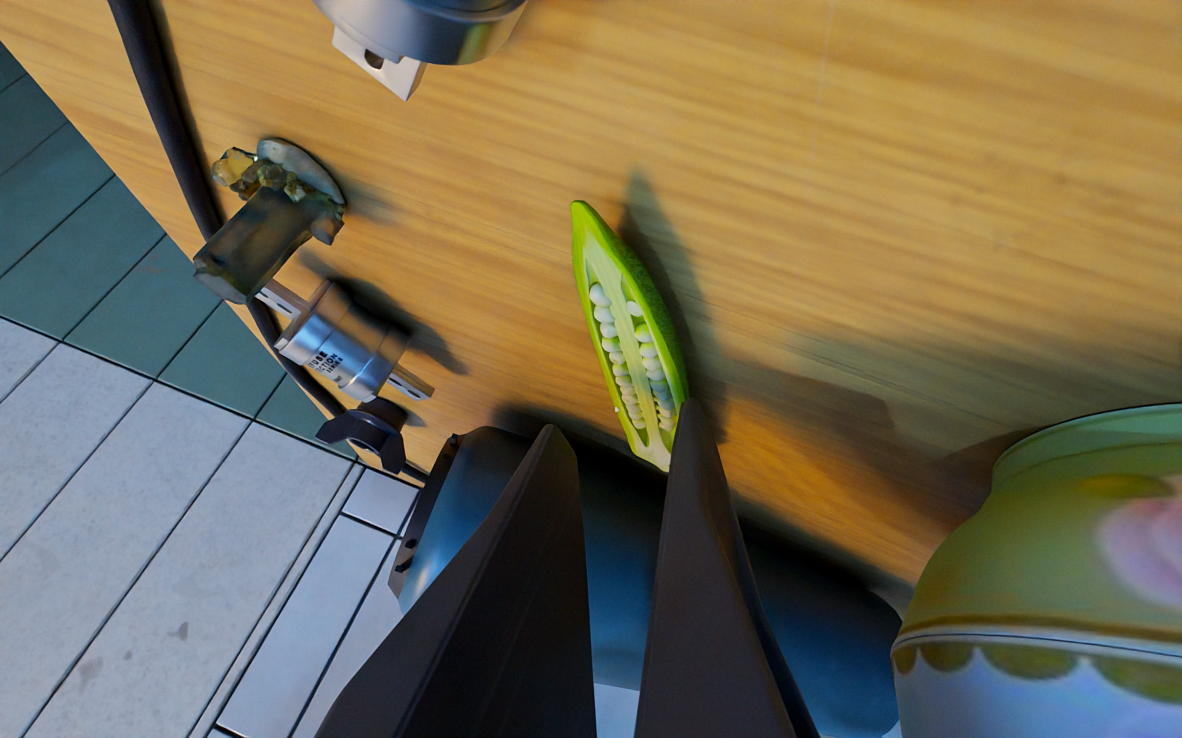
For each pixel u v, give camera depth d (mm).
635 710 380
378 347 181
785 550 247
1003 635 89
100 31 123
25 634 374
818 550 232
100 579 393
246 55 113
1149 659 73
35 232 522
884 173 85
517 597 110
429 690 89
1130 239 80
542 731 110
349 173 133
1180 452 95
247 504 423
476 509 183
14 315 481
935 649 101
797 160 88
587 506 194
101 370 464
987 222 85
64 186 549
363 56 81
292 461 441
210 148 146
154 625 382
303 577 403
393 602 399
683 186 101
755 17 73
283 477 435
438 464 198
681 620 76
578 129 98
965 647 94
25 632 375
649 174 101
